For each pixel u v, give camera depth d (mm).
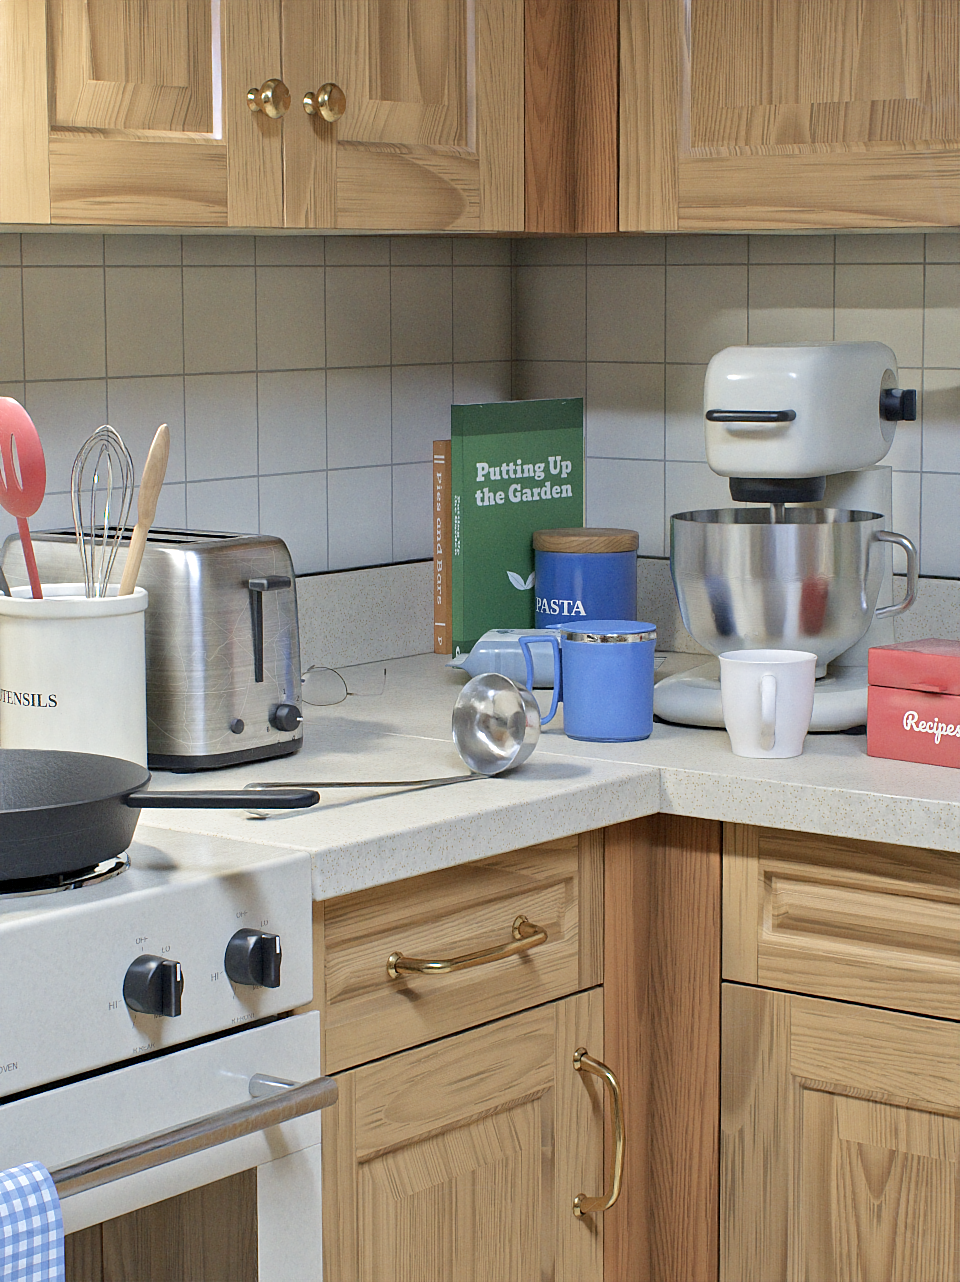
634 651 2567
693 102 2776
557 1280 2440
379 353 3127
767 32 2710
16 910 1908
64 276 2752
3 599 2306
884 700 2482
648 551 3234
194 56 2432
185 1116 2005
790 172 2709
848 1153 2414
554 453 3154
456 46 2708
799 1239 2459
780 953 2434
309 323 3034
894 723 2477
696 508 3188
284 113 2475
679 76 2774
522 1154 2391
